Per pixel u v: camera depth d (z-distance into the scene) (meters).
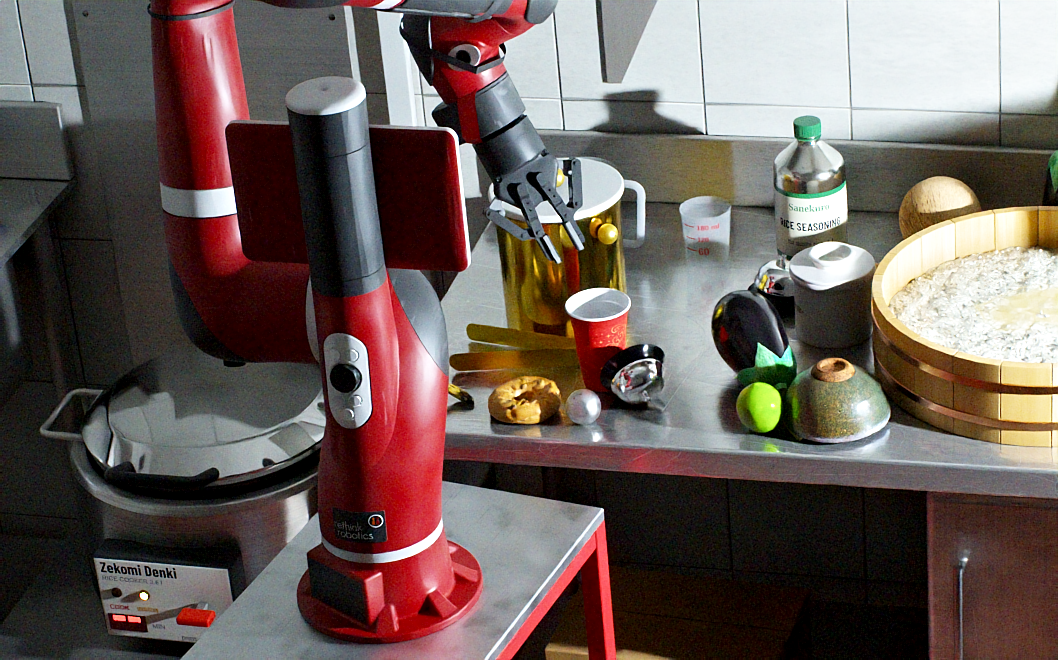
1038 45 3.600
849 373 3.231
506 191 3.266
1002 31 3.604
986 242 3.501
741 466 3.242
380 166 2.854
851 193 3.750
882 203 3.744
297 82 3.916
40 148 4.063
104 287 4.185
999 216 3.487
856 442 3.228
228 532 3.650
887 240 3.677
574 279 3.448
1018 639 3.309
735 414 3.309
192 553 3.648
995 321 3.326
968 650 3.336
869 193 3.742
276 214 2.917
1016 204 3.691
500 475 4.157
